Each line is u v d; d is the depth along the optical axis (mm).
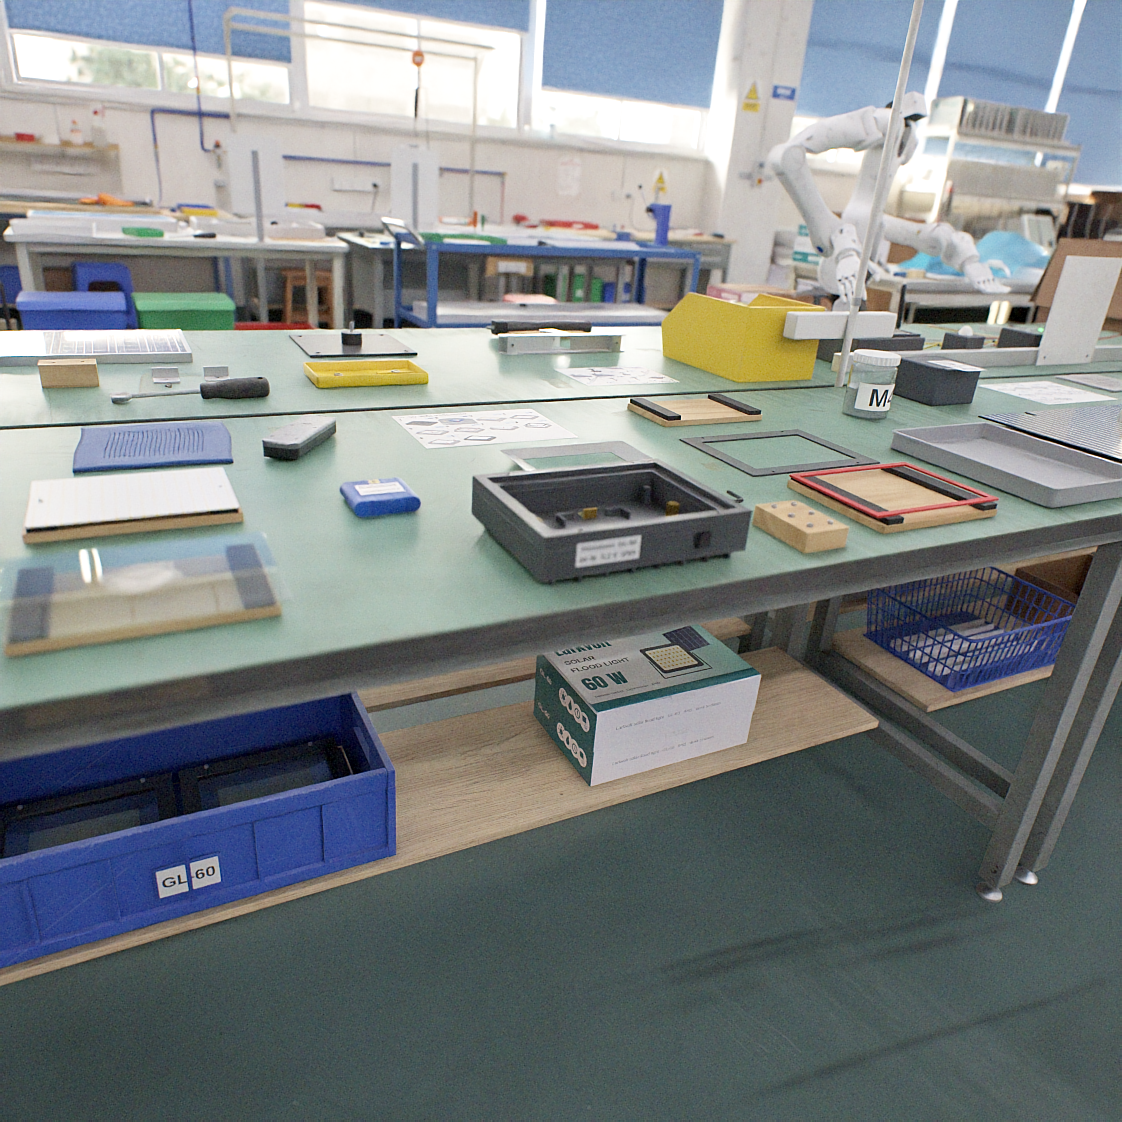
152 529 851
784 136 7380
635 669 1497
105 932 1082
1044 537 1063
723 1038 1234
